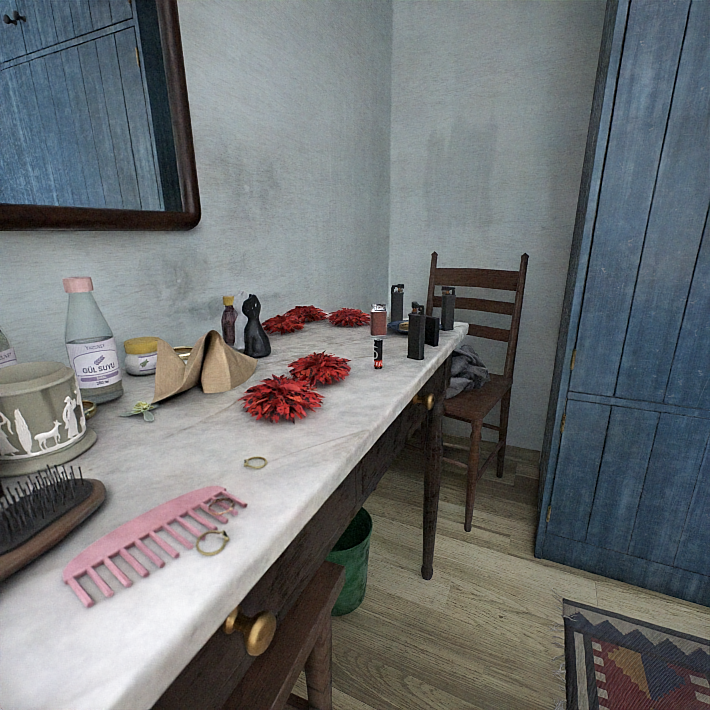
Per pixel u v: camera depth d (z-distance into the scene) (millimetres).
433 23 1495
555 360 1561
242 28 868
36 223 538
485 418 1829
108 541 292
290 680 510
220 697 329
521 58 1411
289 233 1111
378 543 1330
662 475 1044
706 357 937
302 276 1196
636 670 932
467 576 1198
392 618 1071
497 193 1559
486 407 1266
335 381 614
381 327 861
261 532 305
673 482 1038
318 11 1107
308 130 1133
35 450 387
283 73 1007
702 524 1036
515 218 1557
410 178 1682
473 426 1256
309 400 497
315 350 778
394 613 1085
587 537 1174
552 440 1140
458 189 1615
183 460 405
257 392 502
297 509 334
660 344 968
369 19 1379
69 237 608
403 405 571
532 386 1702
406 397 579
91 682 204
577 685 902
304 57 1075
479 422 1246
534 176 1492
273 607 386
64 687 202
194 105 781
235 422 485
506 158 1514
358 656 976
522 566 1231
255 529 309
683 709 856
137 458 409
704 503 1021
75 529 311
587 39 1323
